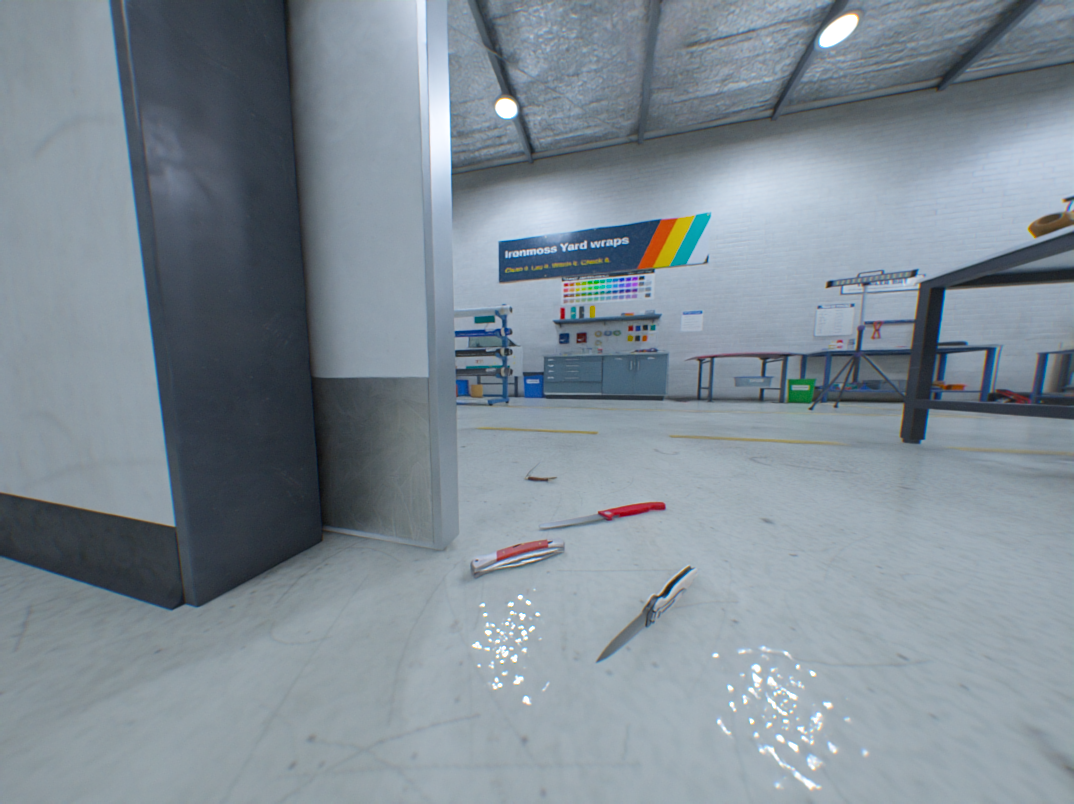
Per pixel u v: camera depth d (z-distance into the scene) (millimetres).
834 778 160
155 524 288
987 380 3306
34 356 320
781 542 401
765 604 288
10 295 320
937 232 3710
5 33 278
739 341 4388
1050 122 3374
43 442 332
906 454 918
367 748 173
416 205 329
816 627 260
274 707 195
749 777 161
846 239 3950
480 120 4230
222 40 286
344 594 300
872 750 173
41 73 269
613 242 4690
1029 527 445
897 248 3824
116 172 255
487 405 3087
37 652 235
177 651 236
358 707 195
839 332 4059
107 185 260
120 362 280
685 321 4545
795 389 3610
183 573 281
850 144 3847
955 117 3571
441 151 338
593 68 3507
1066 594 302
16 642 244
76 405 307
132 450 289
